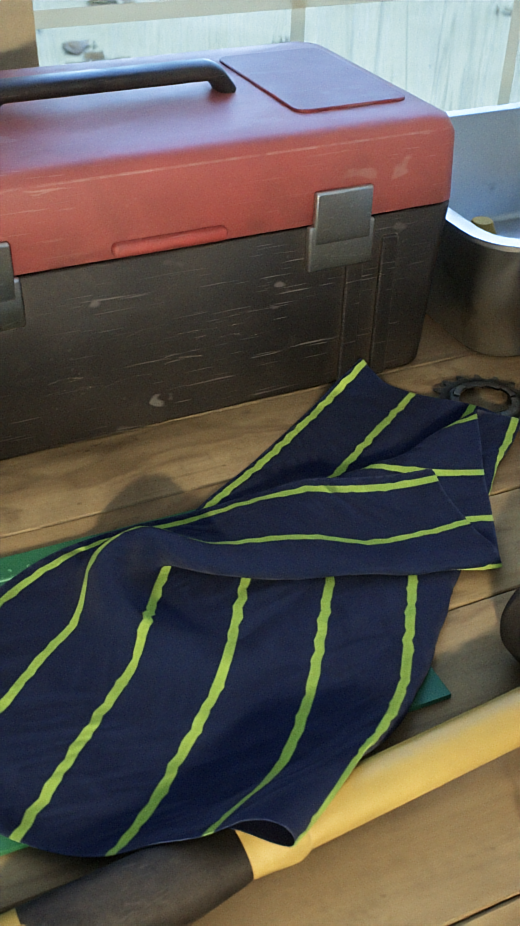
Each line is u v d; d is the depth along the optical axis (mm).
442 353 737
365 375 693
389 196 624
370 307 671
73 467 616
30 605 514
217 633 496
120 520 576
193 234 574
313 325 659
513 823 424
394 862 408
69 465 618
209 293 608
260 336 646
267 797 385
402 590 527
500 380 709
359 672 480
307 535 544
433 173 629
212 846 381
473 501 584
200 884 370
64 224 543
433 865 407
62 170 532
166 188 558
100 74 602
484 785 438
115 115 599
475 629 513
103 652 486
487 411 660
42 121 587
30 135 567
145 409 642
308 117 604
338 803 396
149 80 612
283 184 588
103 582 493
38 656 484
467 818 425
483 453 625
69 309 574
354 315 662
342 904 393
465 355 737
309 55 707
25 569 535
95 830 409
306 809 374
